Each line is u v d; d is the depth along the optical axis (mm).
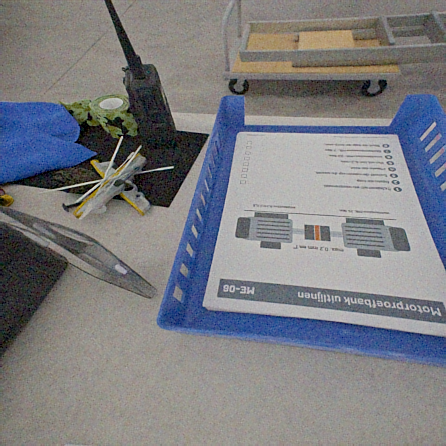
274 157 389
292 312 258
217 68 2038
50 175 391
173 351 251
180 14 2649
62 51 2266
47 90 1927
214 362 244
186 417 224
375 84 1644
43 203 364
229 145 415
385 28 1583
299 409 224
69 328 267
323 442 213
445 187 352
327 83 1846
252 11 2619
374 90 1676
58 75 2042
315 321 257
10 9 2788
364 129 418
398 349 242
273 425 219
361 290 269
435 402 225
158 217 342
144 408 229
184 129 450
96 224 339
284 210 331
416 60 1556
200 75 1988
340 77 1579
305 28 1775
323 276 278
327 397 228
